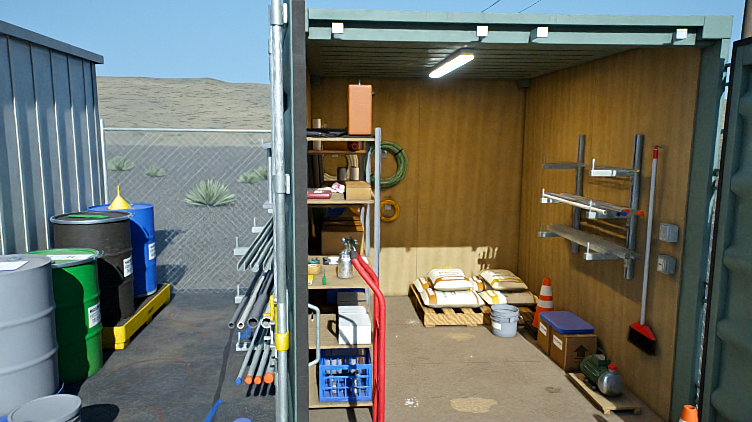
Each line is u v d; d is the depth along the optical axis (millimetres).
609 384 3648
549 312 4605
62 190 4913
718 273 2995
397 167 5895
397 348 4587
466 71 5098
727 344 2977
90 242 4460
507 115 5913
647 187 3651
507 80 5860
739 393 2878
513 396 3770
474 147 5932
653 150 3494
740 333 2828
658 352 3546
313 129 3726
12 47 4210
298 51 1614
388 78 5756
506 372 4147
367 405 3413
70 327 3906
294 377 1764
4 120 4095
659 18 2950
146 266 5288
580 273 4622
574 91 4728
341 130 3737
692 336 3237
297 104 1634
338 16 2815
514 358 4409
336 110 5759
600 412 3575
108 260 4552
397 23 2894
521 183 6042
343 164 5843
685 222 3285
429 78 5791
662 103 3492
